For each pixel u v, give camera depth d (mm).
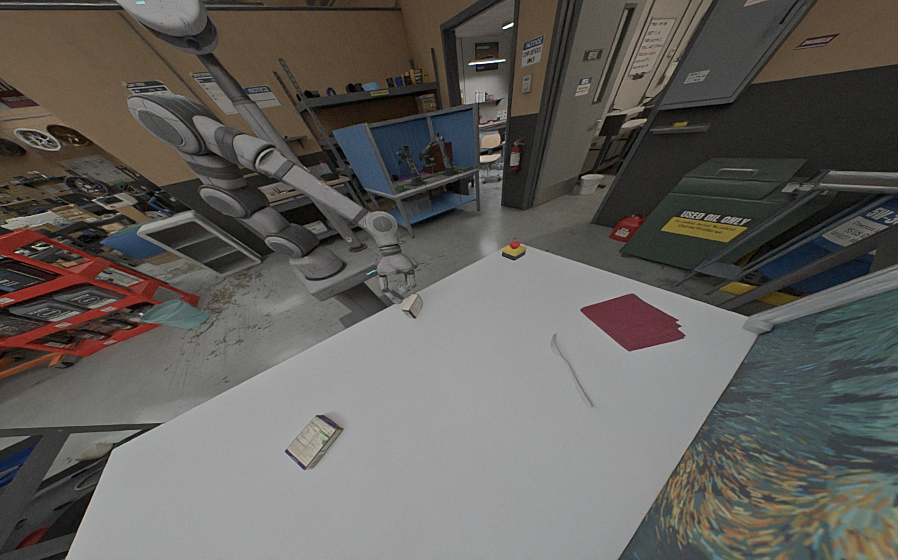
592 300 594
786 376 319
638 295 583
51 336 1988
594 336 508
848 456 198
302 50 1983
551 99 1837
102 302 1704
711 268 1296
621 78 2418
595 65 1806
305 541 321
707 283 1436
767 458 245
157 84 1690
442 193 3312
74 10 1365
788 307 410
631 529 284
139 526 364
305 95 1942
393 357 549
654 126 1476
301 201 2343
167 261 3352
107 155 5015
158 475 420
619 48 1822
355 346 596
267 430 455
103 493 410
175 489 397
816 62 980
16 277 1393
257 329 1776
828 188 803
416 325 622
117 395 1463
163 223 2083
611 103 2617
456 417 419
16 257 1316
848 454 200
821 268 888
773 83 1083
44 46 1385
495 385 455
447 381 478
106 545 351
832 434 221
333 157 2672
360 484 362
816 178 1077
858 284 333
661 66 2690
